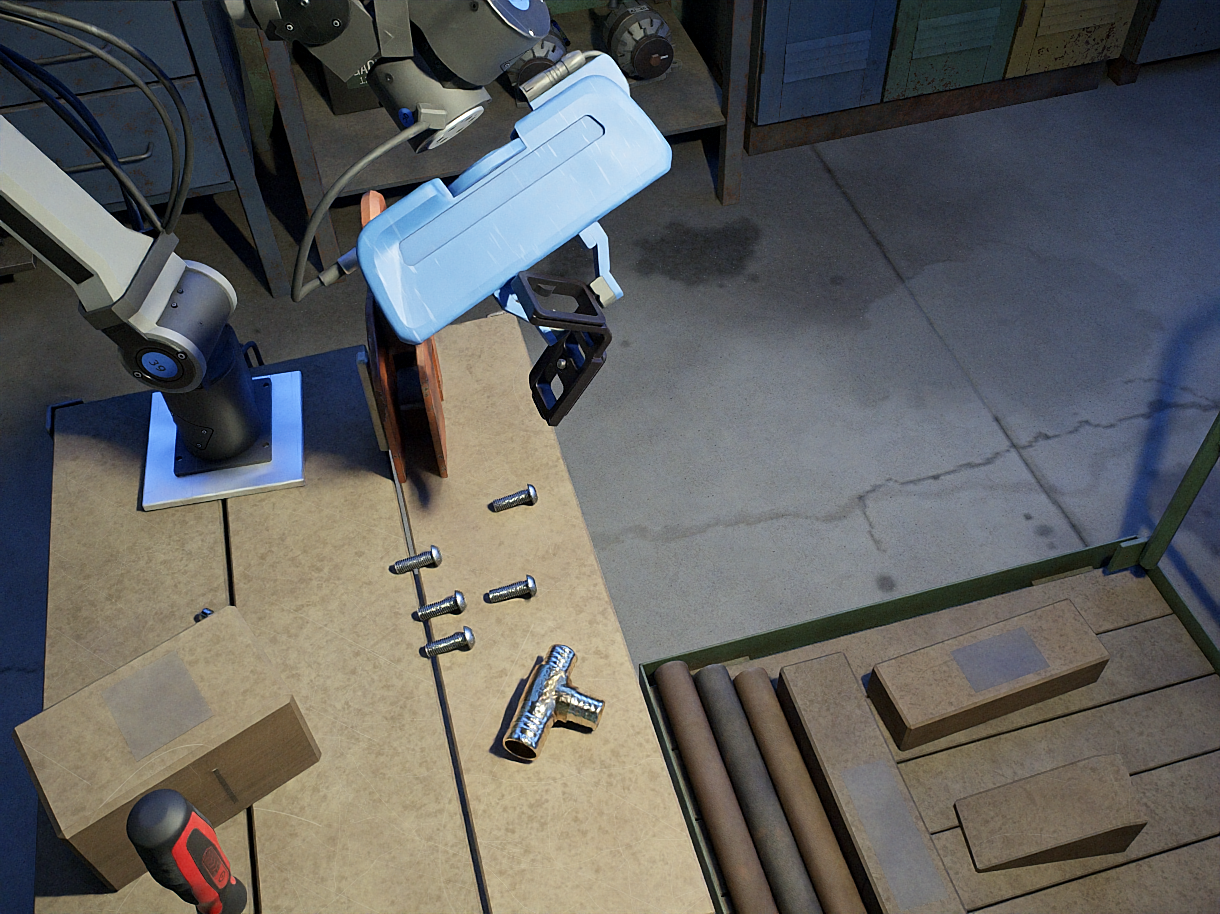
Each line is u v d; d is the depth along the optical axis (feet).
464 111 2.205
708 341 7.451
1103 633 5.348
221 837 2.484
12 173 2.508
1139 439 6.822
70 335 7.650
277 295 7.824
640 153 2.297
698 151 8.775
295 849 2.460
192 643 2.449
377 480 3.108
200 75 6.560
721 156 8.092
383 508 3.046
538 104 2.300
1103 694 5.143
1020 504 6.538
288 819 2.503
